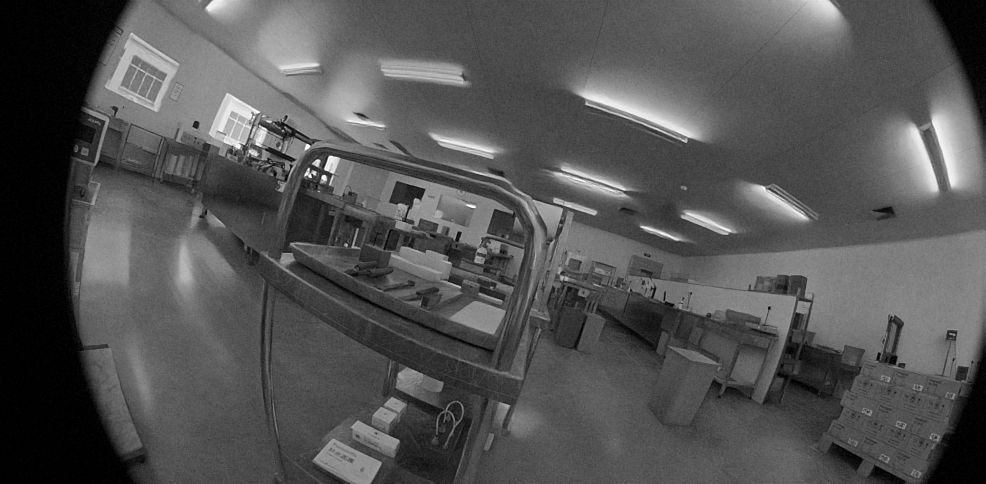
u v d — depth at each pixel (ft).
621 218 24.203
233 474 0.657
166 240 2.491
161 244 2.201
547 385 6.016
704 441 4.032
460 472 0.845
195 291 2.386
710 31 4.000
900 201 3.159
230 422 1.157
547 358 8.040
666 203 16.266
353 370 3.727
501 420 3.102
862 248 7.301
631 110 8.507
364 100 13.210
